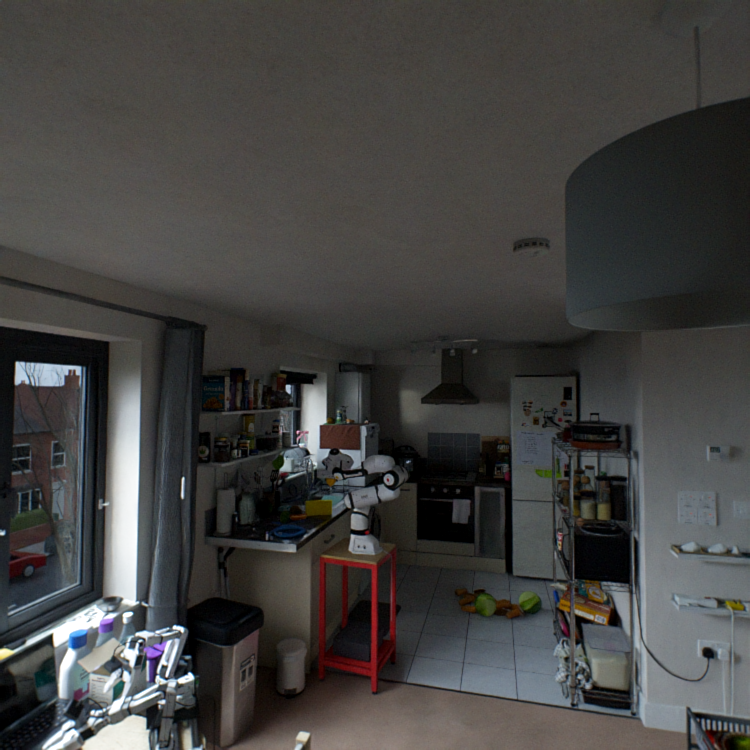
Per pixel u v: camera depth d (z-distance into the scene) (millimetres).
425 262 1976
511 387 4918
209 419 3060
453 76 825
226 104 907
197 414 2626
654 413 2661
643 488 2663
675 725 2559
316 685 2964
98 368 2468
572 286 665
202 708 2479
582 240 635
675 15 660
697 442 2602
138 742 1435
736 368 2570
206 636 2447
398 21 704
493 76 824
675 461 2625
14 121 963
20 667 1519
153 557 2494
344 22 706
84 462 2404
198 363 2640
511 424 4986
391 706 2765
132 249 1815
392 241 1710
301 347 4087
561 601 3222
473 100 892
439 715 2688
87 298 2022
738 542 2535
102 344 2479
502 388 5535
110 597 2381
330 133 1007
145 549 2492
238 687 2475
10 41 744
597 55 771
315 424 5201
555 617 3601
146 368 2509
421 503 5117
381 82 842
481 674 3089
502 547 4891
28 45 753
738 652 2513
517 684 2982
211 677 2453
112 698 1597
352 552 3068
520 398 4754
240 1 668
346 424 4934
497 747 2441
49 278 1962
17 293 1829
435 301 2785
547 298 2683
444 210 1422
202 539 2978
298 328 3926
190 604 2855
